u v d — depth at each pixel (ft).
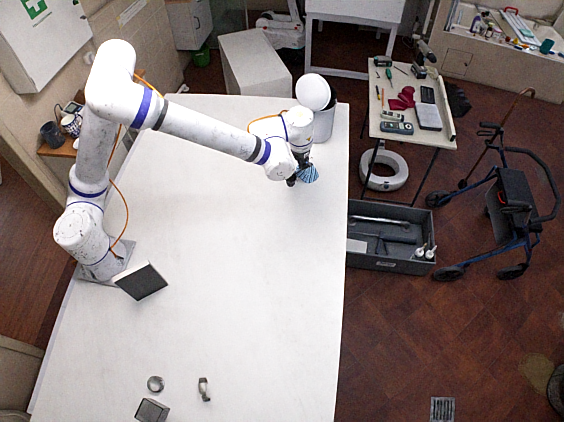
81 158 3.264
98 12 5.942
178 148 5.343
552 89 9.883
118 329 3.734
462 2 11.121
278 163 3.397
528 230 4.766
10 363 4.926
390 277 6.832
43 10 4.075
